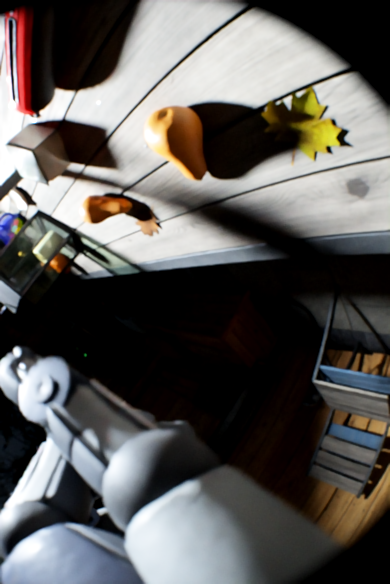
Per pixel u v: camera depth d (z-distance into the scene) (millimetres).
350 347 1628
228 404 2129
